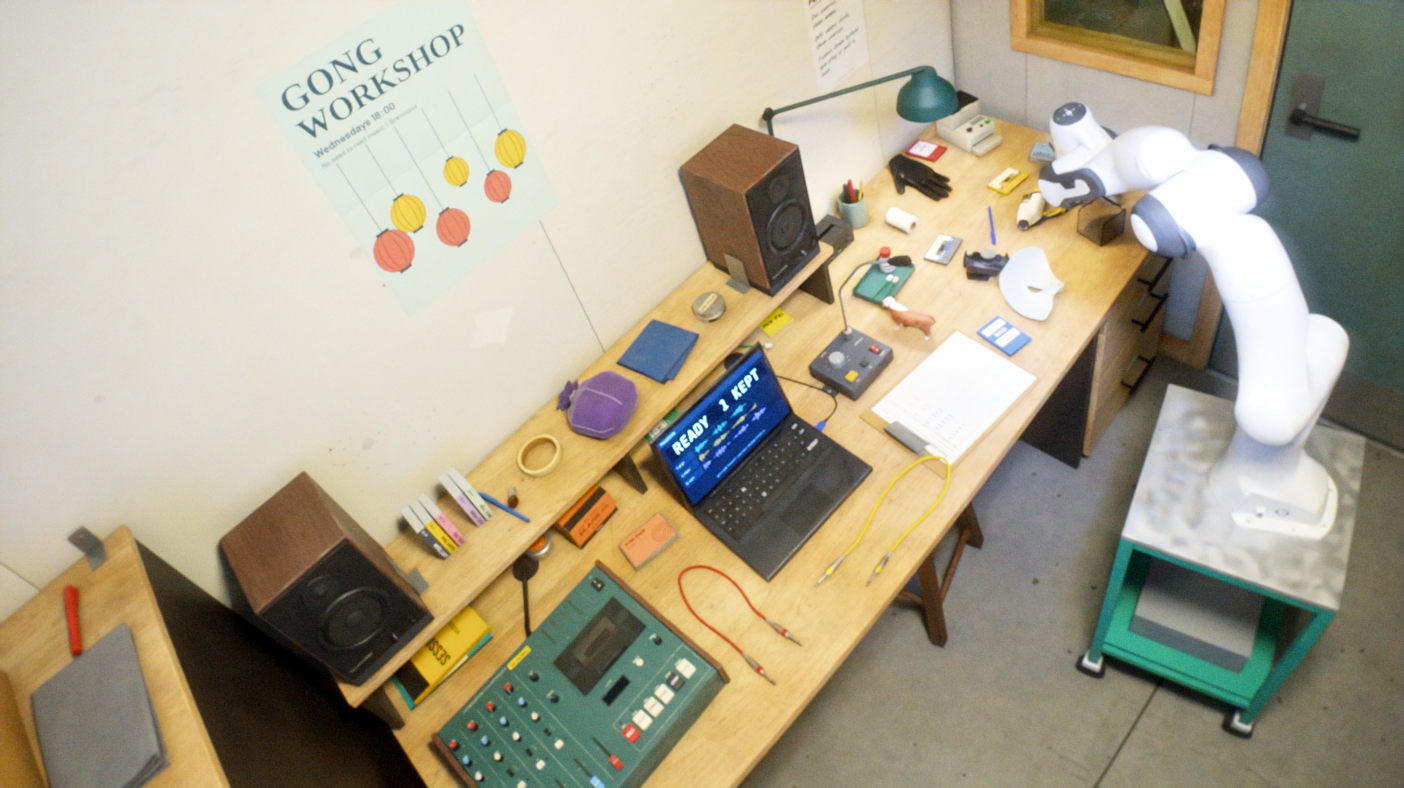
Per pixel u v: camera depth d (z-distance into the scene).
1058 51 2.125
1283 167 1.847
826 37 1.977
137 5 1.006
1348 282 1.879
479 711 1.411
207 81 1.099
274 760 1.056
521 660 1.466
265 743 1.076
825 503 1.612
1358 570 1.851
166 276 1.148
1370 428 2.057
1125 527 1.435
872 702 1.996
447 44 1.320
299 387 1.356
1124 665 1.883
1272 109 1.820
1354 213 1.769
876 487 1.628
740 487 1.690
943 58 2.393
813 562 1.547
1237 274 1.132
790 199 1.715
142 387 1.173
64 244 1.038
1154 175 1.261
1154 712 1.783
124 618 1.069
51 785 0.873
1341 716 1.627
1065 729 1.818
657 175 1.758
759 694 1.390
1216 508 1.406
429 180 1.384
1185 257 1.209
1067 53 2.108
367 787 1.291
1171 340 2.434
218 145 1.138
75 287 1.065
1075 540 2.154
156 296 1.147
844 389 1.789
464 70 1.357
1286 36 1.686
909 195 2.246
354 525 1.415
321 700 1.450
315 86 1.199
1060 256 1.940
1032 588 2.094
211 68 1.097
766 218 1.687
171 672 0.985
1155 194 1.225
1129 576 1.841
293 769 1.088
